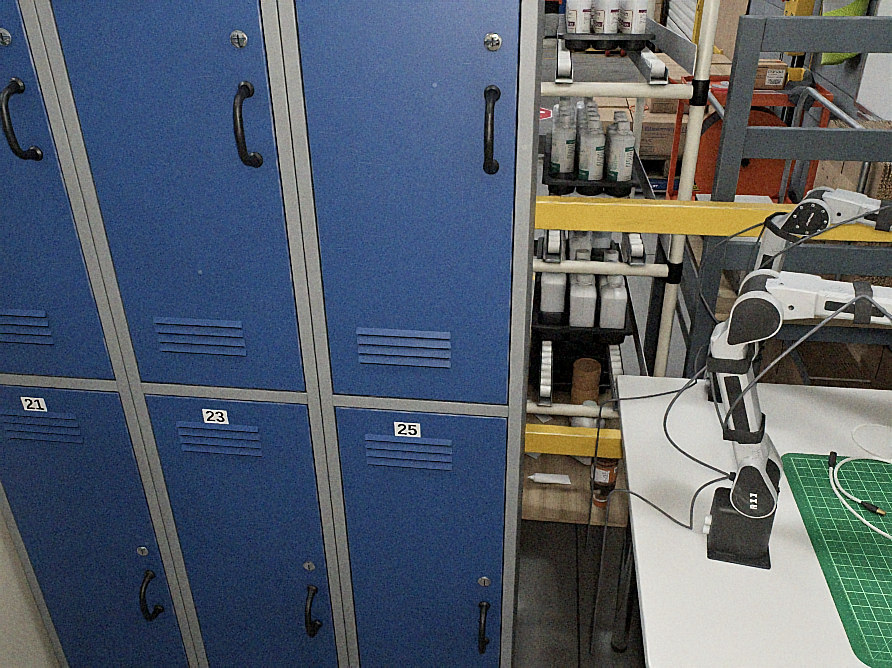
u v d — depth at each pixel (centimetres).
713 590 111.9
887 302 92.9
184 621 149.4
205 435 125.9
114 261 112.6
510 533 128.2
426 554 132.9
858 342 168.4
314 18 92.9
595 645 192.1
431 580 135.7
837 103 368.4
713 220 151.0
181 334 117.3
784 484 131.9
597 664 187.3
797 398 154.5
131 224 109.4
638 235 175.7
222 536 137.0
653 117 477.9
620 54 899.9
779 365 215.0
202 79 98.2
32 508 139.6
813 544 119.3
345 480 127.2
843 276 172.4
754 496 109.8
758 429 108.4
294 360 117.0
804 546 119.3
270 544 136.4
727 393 106.9
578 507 208.4
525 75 93.0
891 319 89.0
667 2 913.2
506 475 122.6
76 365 122.7
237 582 142.2
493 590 135.0
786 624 106.6
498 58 92.5
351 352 115.1
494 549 130.4
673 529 122.8
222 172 103.9
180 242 109.8
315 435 123.4
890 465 135.6
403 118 97.3
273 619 145.9
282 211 105.6
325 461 125.8
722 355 104.8
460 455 121.7
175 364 120.2
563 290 216.4
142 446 129.2
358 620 143.1
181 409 124.3
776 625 106.5
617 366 200.5
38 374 124.6
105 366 122.1
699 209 150.3
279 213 105.7
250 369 118.9
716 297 167.5
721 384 106.7
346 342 114.3
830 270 162.2
